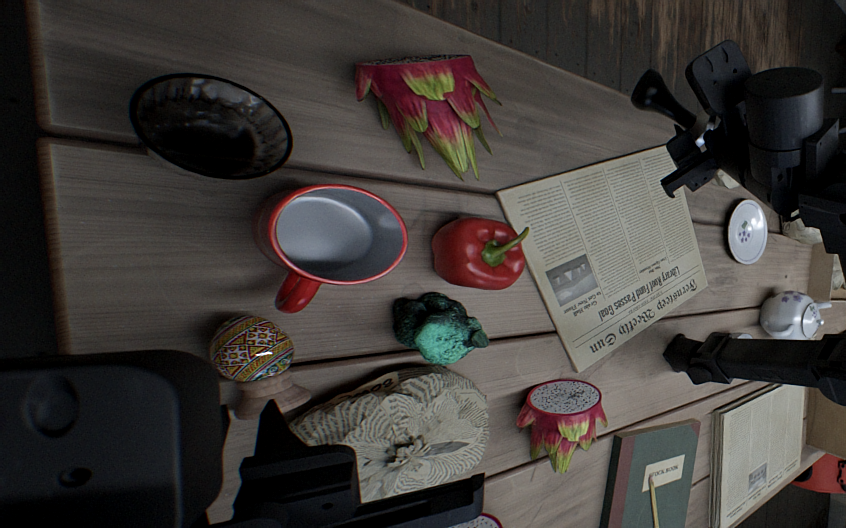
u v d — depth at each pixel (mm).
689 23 1760
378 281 427
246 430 366
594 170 598
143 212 313
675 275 750
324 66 380
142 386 92
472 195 487
